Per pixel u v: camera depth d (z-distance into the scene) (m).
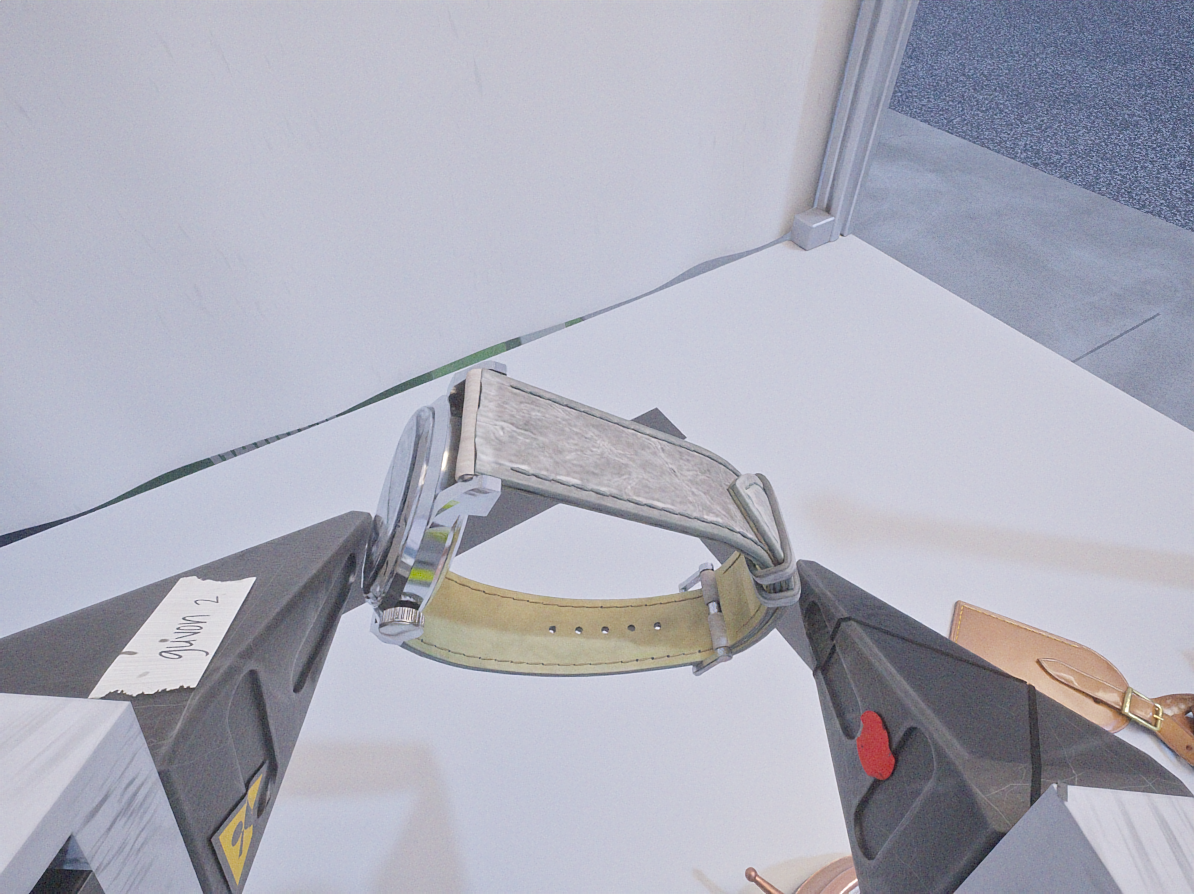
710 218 0.590
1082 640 0.359
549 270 0.525
